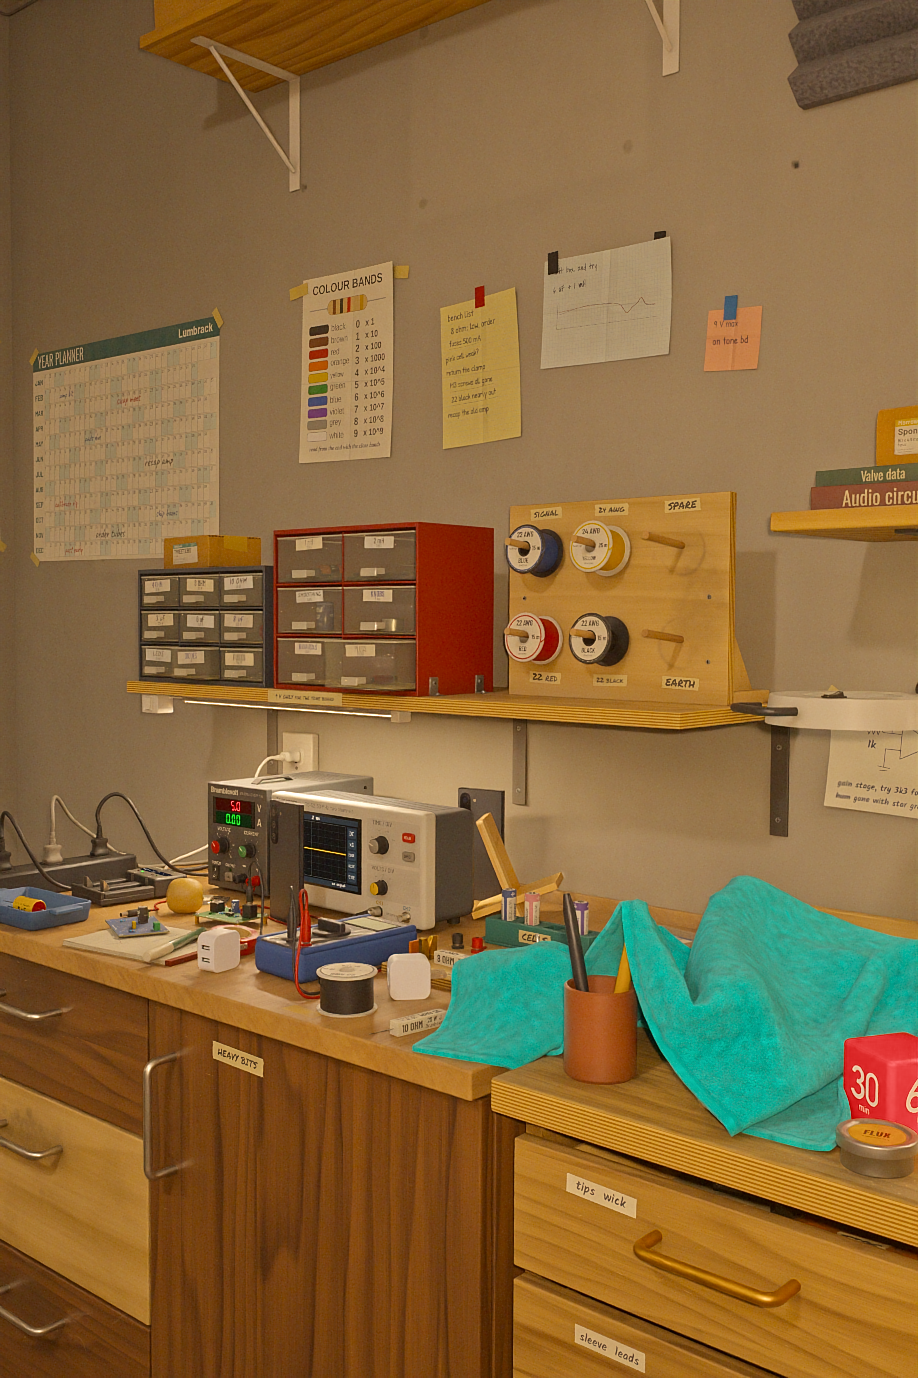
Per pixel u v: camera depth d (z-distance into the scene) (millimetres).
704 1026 1053
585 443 1824
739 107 1654
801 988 1178
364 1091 1285
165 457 2442
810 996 1166
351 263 2110
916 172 1510
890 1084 1012
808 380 1605
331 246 2139
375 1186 1279
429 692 1694
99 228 2557
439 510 2005
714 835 1711
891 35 1507
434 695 1689
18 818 2820
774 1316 1001
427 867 1662
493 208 1917
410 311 2030
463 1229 1206
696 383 1707
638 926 1117
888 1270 940
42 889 1821
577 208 1820
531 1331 1157
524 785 1908
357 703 1732
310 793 1873
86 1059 1599
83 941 1612
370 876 1724
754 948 1190
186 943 1590
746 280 1655
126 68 2484
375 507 2093
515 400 1900
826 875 1611
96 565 2600
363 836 1730
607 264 1789
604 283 1793
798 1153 996
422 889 1662
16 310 2760
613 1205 1095
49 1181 1663
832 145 1575
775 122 1623
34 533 2741
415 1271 1247
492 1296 1211
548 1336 1145
